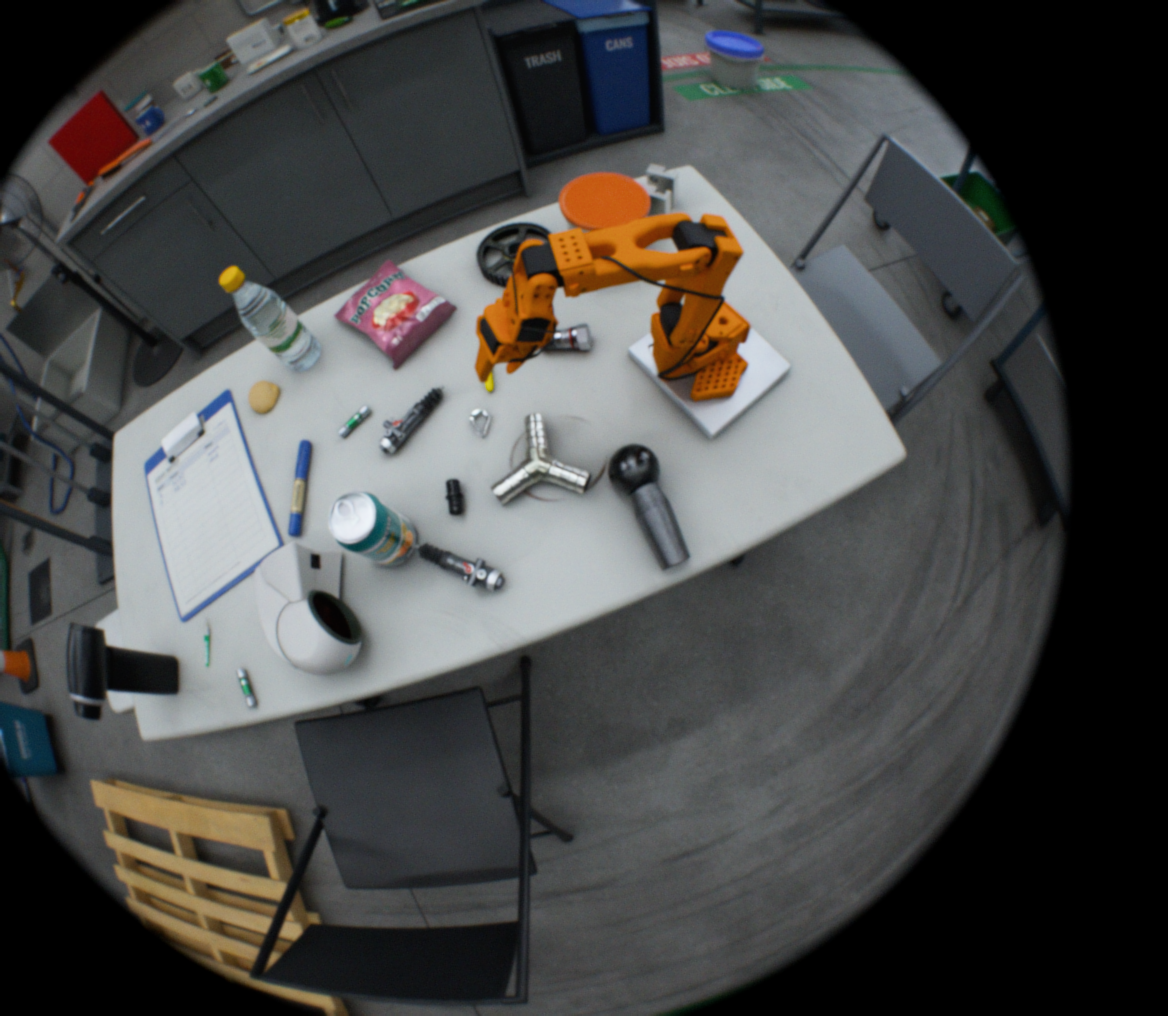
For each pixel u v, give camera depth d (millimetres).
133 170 1033
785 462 561
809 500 539
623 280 403
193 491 733
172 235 1349
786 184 1596
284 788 1247
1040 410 830
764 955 765
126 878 1068
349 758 830
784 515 541
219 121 1076
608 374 650
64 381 2094
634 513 561
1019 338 840
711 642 1168
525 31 1237
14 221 1029
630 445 560
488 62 1215
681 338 482
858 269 936
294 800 1228
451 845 738
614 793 1087
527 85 1499
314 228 1599
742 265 664
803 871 860
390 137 1378
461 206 1815
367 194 1555
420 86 1236
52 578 1759
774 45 2037
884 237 1428
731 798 1009
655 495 543
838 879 810
